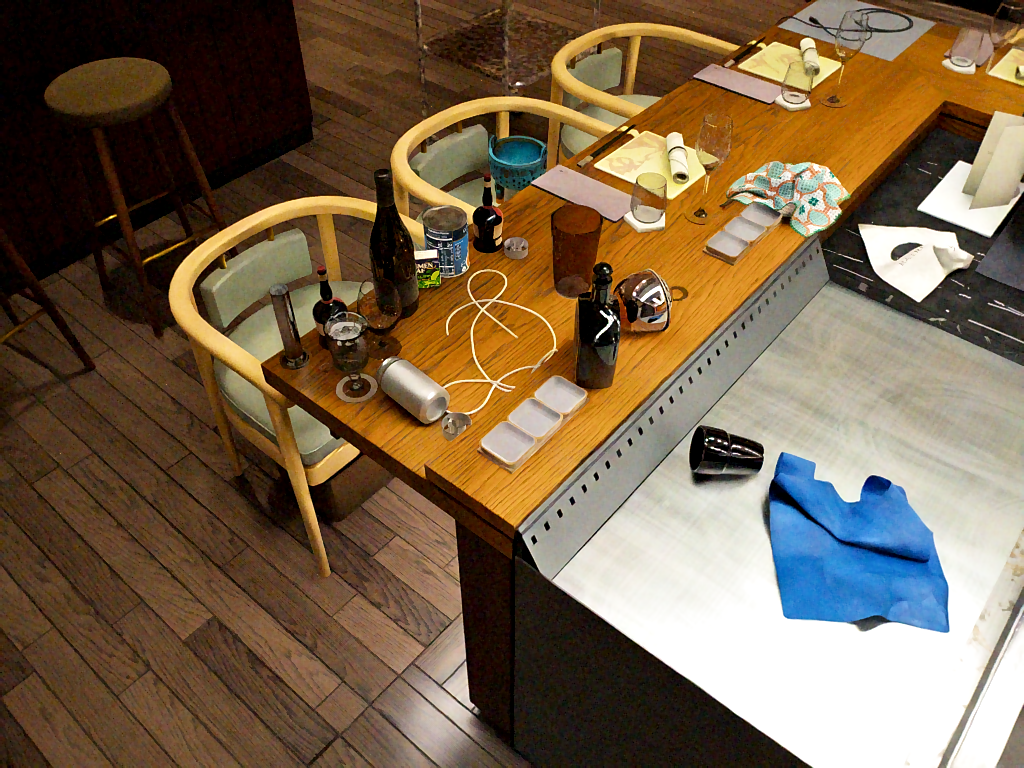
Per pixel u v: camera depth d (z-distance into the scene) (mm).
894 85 2188
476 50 3129
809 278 1728
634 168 1961
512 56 3093
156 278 2918
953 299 1700
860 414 1514
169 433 2423
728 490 1397
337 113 3727
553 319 1611
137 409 2487
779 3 4594
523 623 1398
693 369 1486
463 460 1312
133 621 2007
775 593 1262
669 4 4576
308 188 3308
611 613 1240
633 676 1244
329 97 3832
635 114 2357
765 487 1401
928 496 1387
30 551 2143
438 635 1985
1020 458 1442
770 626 1224
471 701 1819
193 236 2649
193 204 2772
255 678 1909
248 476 2314
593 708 1405
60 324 2456
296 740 1811
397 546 2156
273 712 1854
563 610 1273
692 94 2242
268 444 1890
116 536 2175
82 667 1925
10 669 1919
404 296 1569
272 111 3314
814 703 1143
